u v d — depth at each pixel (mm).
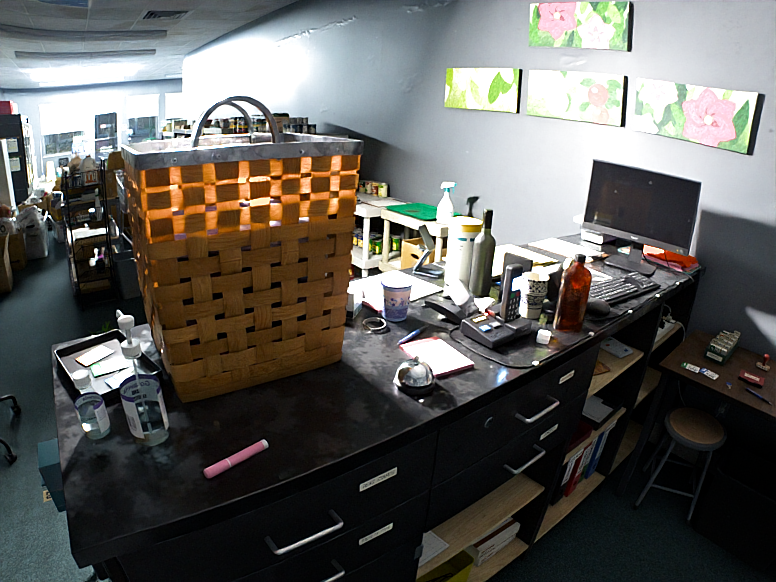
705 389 1550
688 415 1837
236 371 891
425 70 3265
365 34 3714
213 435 769
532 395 1101
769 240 1690
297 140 1095
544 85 2492
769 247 1695
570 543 1725
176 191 702
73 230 4241
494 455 1083
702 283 2015
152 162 659
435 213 3310
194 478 663
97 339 1022
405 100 3503
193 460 702
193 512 595
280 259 864
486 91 2838
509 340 1161
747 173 1716
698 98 1796
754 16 1542
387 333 1190
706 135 1814
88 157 3344
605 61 2175
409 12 3249
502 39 2672
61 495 862
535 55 2518
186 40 6567
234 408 851
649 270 1790
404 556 997
